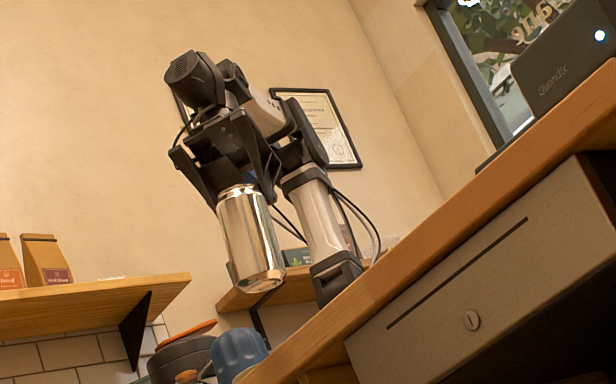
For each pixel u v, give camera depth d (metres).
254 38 3.538
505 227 1.062
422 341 1.158
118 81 3.109
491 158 1.403
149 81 3.176
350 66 3.731
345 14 3.882
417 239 1.138
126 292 2.492
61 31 3.097
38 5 3.104
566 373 1.408
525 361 1.234
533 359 1.241
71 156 2.870
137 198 2.912
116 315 2.594
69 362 2.535
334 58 3.708
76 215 2.775
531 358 1.232
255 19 3.594
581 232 0.992
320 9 3.818
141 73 3.176
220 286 2.899
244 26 3.544
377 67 3.811
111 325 2.639
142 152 3.011
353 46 3.803
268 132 1.722
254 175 1.486
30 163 2.787
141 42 3.247
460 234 1.092
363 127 3.588
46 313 2.426
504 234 1.063
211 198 1.417
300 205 1.712
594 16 1.048
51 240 2.558
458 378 1.178
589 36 1.054
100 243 2.767
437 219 1.114
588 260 0.987
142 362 2.641
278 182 1.767
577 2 1.063
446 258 1.126
